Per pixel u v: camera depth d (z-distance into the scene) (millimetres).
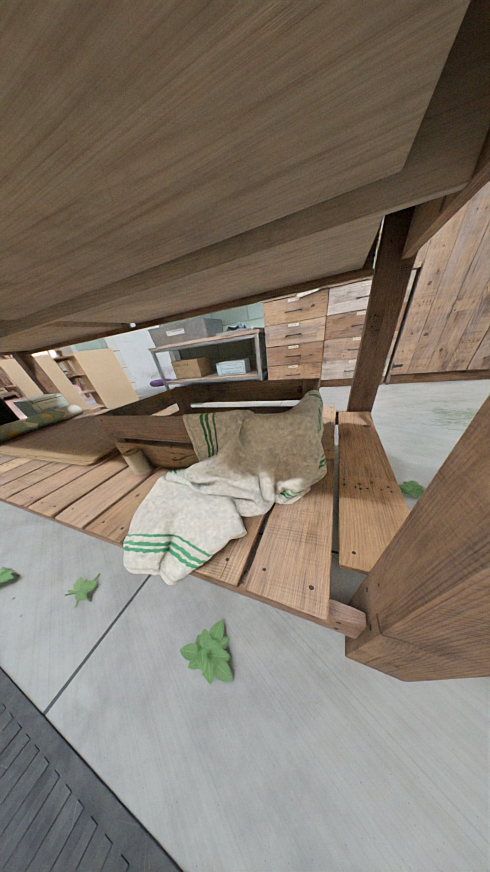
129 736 280
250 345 2259
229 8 94
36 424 1119
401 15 104
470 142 211
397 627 165
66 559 556
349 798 224
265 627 367
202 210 228
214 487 388
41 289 378
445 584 113
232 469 387
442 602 117
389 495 367
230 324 2190
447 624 132
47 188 172
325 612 228
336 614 237
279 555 294
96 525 399
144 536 324
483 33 178
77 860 212
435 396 1281
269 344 1760
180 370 2372
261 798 230
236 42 105
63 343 1093
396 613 166
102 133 137
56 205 191
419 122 163
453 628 133
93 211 206
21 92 112
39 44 96
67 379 1836
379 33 110
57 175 162
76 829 227
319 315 1508
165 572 295
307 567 274
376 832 207
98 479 557
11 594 487
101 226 230
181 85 119
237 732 272
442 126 210
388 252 483
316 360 1713
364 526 317
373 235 360
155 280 403
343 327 1505
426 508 143
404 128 166
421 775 230
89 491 517
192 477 398
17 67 102
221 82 120
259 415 340
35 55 99
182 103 127
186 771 251
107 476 566
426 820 209
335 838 207
